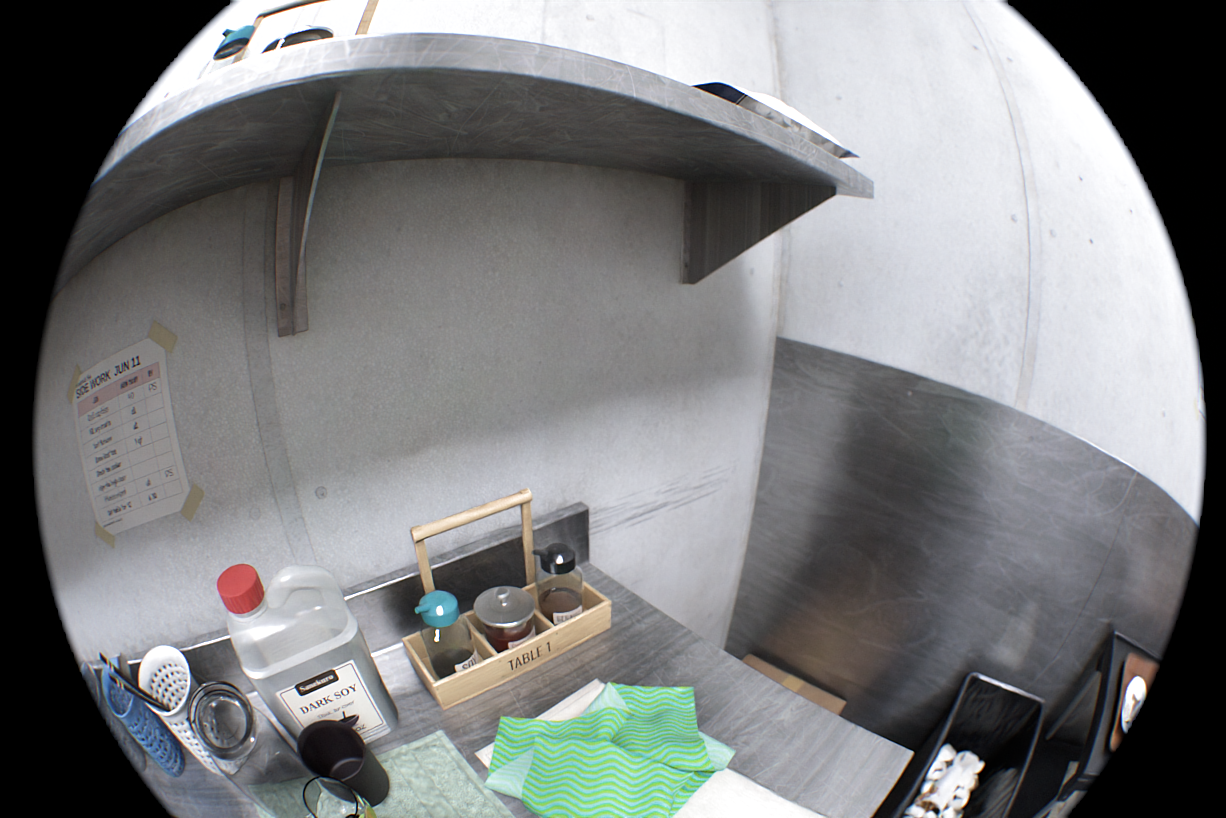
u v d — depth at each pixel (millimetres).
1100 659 395
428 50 169
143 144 62
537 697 505
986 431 682
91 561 207
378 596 521
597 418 727
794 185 575
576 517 710
